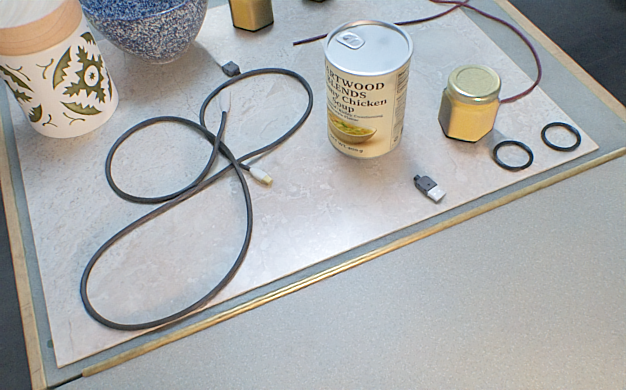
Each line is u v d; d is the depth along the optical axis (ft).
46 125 1.954
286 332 1.568
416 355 1.519
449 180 1.848
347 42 1.718
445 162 1.893
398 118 1.822
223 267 1.682
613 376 1.472
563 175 1.842
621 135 1.956
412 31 2.299
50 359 1.541
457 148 1.927
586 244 1.706
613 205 1.786
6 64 1.746
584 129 1.977
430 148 1.931
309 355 1.528
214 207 1.811
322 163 1.905
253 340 1.557
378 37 1.732
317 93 2.103
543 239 1.720
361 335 1.557
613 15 7.227
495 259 1.684
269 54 2.241
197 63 2.221
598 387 1.457
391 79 1.652
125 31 1.952
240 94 2.112
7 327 4.941
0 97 2.155
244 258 1.698
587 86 2.105
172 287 1.647
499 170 1.867
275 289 1.646
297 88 2.122
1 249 5.414
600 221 1.752
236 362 1.522
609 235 1.722
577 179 1.850
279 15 2.386
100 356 1.542
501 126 1.981
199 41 2.300
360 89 1.664
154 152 1.955
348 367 1.505
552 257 1.683
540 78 2.111
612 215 1.764
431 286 1.638
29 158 1.955
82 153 1.962
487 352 1.519
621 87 6.462
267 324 1.583
